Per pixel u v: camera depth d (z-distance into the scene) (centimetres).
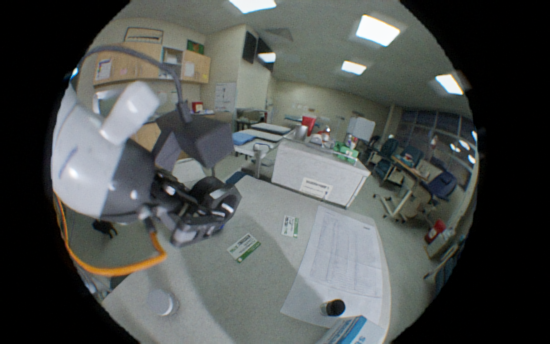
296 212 43.7
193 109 218.8
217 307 14.4
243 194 49.0
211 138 7.2
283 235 34.3
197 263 22.3
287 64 322.9
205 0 56.2
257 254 27.9
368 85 273.0
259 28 144.8
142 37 59.4
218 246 28.0
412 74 90.9
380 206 159.2
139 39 57.3
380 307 10.0
